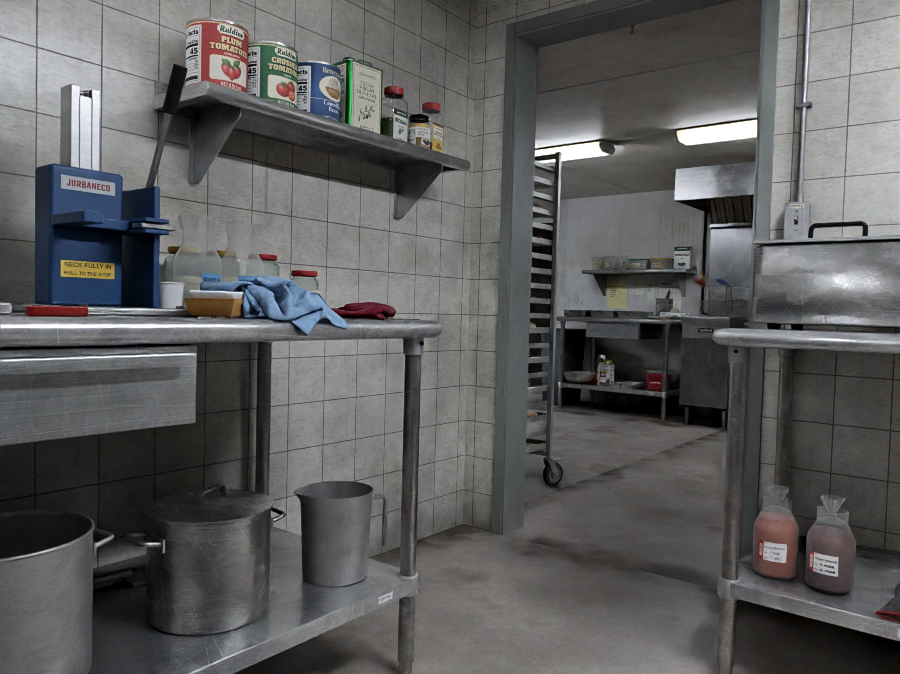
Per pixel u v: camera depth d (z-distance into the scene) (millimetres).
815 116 2176
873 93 2080
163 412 1217
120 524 1852
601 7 2601
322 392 2380
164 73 1891
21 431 1042
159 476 1932
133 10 1817
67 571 1185
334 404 2426
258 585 1493
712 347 5806
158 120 1883
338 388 2437
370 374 2557
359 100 2246
